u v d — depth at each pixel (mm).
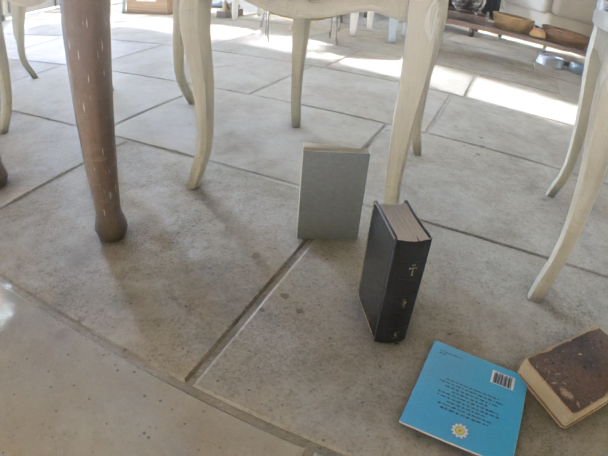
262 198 922
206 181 968
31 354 539
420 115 1062
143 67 1770
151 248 757
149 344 580
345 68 1913
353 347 603
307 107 1425
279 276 725
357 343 610
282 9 674
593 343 574
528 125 1487
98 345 568
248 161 1063
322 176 749
